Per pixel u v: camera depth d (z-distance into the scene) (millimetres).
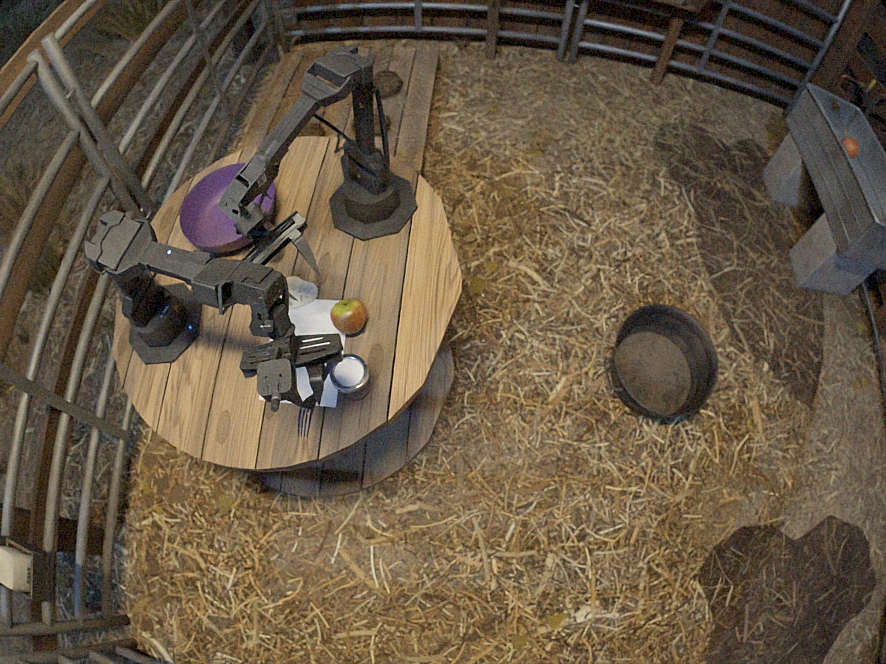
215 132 2152
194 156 2090
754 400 1628
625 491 1511
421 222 1164
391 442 1539
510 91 2244
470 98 2215
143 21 2591
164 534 1424
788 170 1833
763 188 2058
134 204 1367
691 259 1868
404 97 2090
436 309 1075
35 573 741
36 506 1024
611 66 2381
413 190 1203
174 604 1325
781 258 1889
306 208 1183
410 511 1492
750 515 1454
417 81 2141
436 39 2436
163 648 1250
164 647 1252
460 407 1627
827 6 1534
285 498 1498
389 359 1029
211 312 1070
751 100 2370
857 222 1344
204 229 1159
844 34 1544
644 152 2102
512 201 1958
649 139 2141
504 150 2073
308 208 1184
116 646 1106
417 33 2381
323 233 1152
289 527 1461
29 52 774
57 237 1929
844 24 1510
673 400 1627
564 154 2073
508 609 1365
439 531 1468
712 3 1850
